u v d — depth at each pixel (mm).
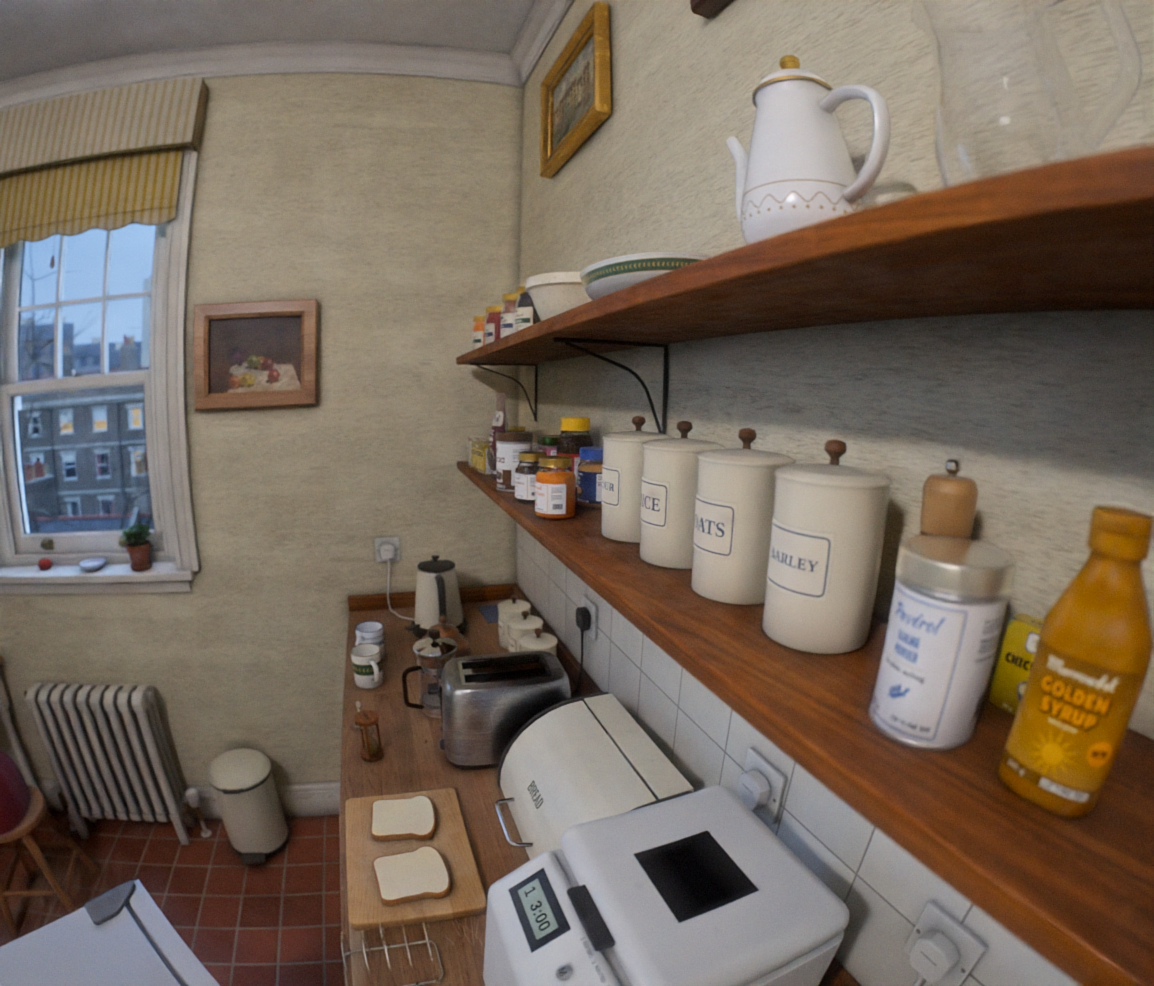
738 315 564
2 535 1438
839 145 393
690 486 676
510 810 903
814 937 363
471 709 1007
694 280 436
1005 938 302
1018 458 367
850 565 427
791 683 400
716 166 746
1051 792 205
